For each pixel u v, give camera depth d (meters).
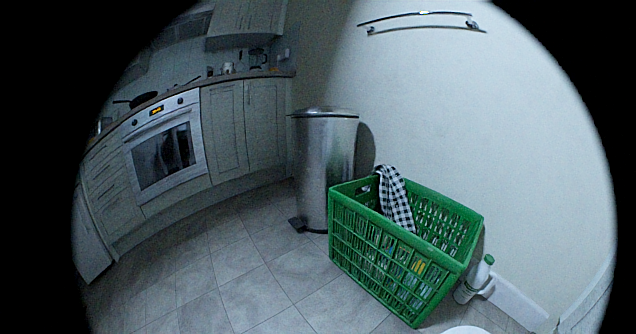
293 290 0.561
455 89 0.339
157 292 0.414
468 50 0.205
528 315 0.344
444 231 0.578
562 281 0.215
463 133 0.406
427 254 0.326
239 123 0.838
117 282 0.316
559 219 0.216
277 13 0.456
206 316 0.418
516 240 0.380
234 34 0.441
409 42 0.322
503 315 0.435
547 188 0.234
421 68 0.372
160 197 0.648
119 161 0.276
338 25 0.423
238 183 1.117
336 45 0.522
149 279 0.445
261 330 0.429
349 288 0.583
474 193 0.466
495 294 0.477
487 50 0.154
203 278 0.540
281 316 0.478
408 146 0.589
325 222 0.776
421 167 0.589
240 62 0.806
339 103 0.728
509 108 0.235
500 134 0.306
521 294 0.377
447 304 0.519
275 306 0.504
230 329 0.407
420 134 0.528
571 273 0.177
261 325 0.442
